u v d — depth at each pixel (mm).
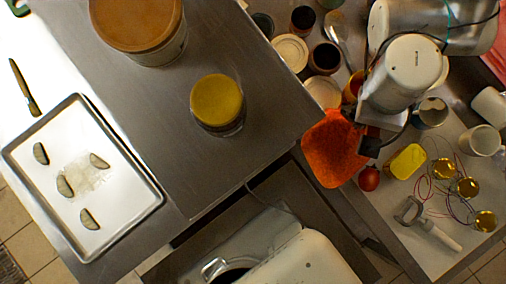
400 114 907
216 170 714
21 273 2121
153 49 609
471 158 1288
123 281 2119
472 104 1256
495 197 1279
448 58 1311
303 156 1948
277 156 1317
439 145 1290
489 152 1209
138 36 606
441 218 1274
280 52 1252
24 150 1315
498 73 1215
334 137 1207
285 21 1318
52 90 1330
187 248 1620
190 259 1617
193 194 711
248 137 718
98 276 1288
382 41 828
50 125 1321
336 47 1225
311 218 1630
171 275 1612
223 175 713
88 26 732
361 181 1225
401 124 902
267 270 1013
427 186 1281
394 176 1218
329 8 1304
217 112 596
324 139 1228
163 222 1300
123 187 1307
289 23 1318
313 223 1628
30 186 1300
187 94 723
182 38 680
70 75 1334
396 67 773
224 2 736
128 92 723
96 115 1305
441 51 843
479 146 1271
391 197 1278
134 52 605
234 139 718
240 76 726
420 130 1294
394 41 790
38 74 1334
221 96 598
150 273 1612
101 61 727
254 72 727
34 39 1342
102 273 1288
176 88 724
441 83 1237
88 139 1318
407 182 1282
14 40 1342
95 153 1315
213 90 598
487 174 1284
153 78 725
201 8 735
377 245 1729
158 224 1300
